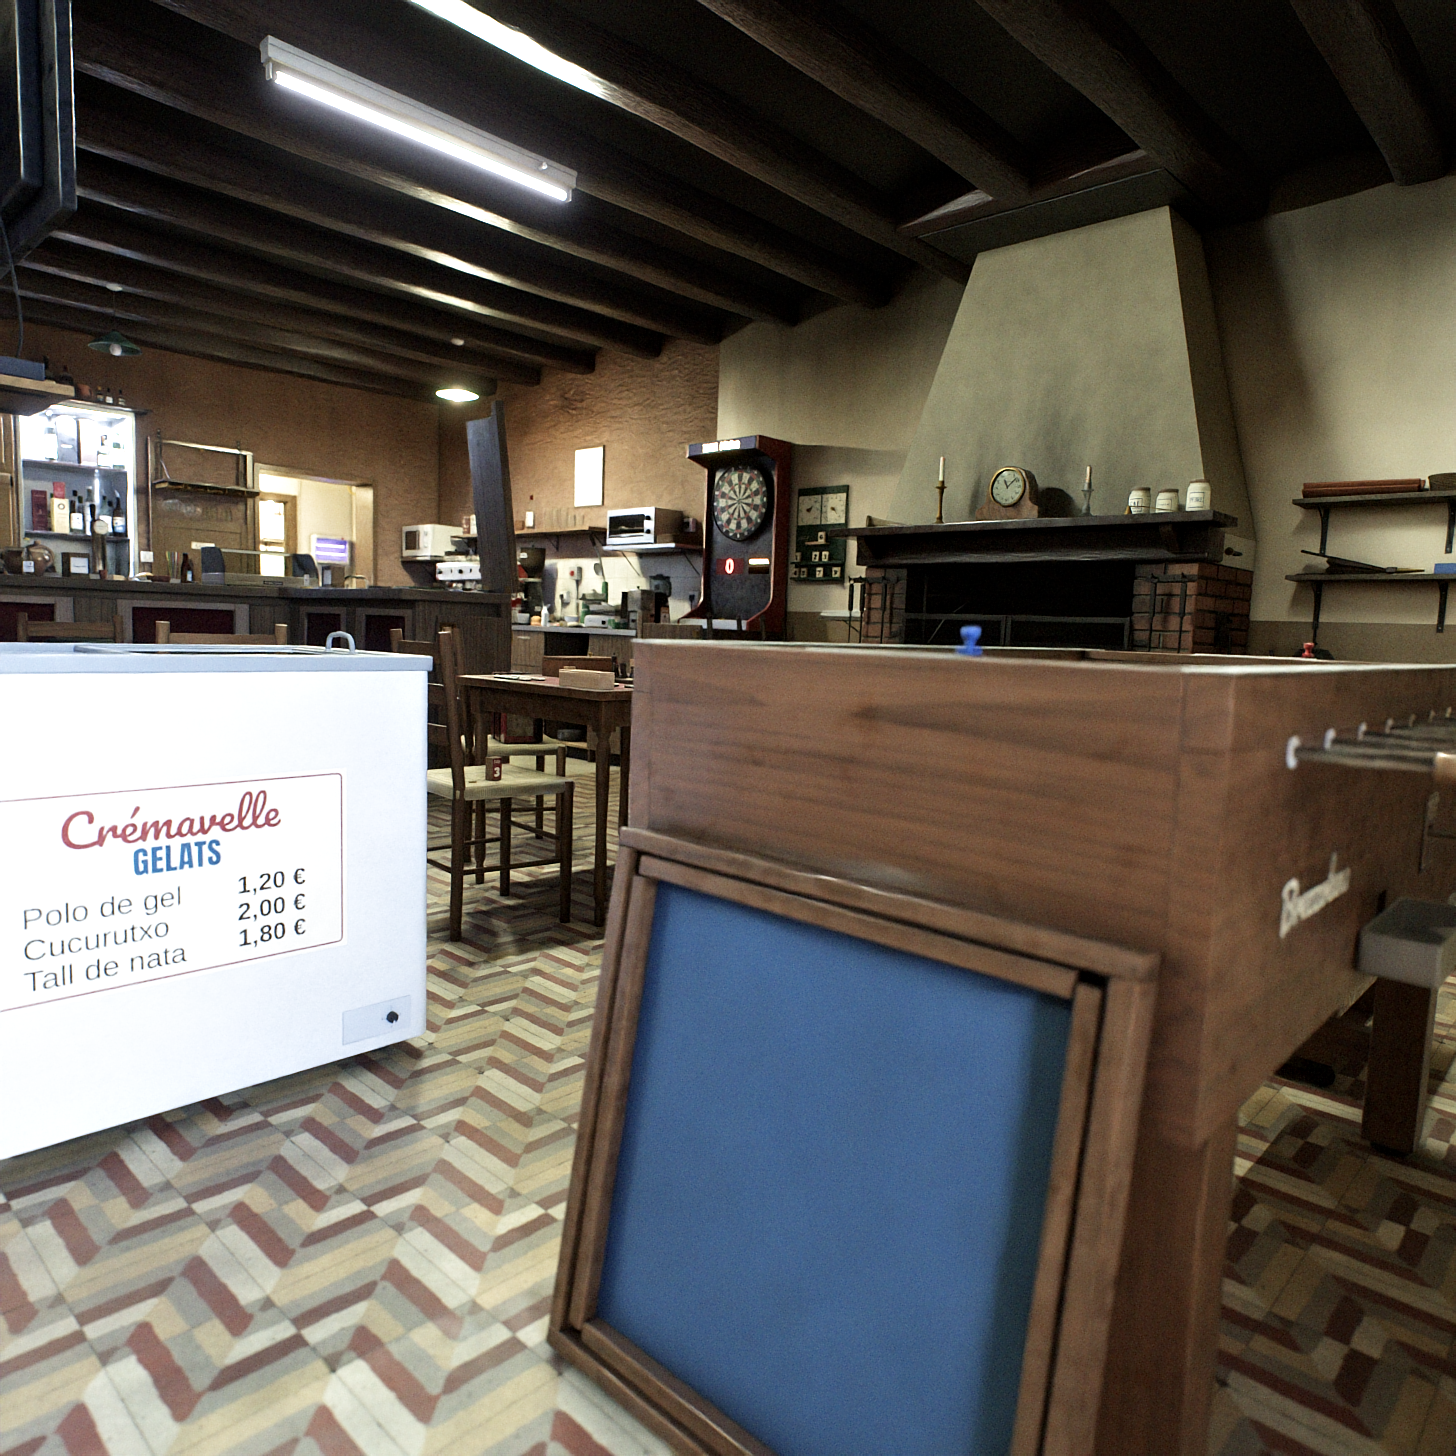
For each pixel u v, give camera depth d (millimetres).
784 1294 1115
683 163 4396
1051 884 965
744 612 6396
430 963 2760
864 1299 1047
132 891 1739
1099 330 4407
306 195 4594
